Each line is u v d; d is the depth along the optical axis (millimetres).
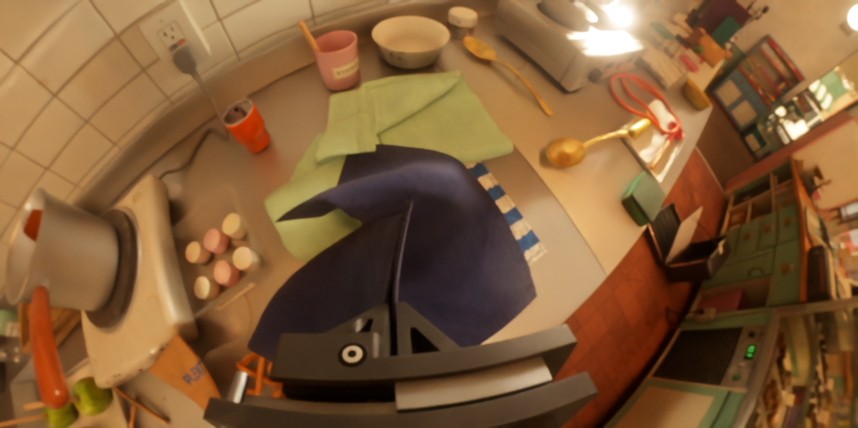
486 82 428
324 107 390
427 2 425
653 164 375
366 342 68
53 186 183
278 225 290
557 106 422
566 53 372
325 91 403
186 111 328
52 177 174
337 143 319
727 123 2140
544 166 372
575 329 1126
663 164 397
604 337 1108
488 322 287
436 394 55
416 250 302
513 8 399
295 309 220
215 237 275
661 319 1134
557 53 389
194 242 272
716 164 1702
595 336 1111
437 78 375
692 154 1676
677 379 724
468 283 298
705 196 1509
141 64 214
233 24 282
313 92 402
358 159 326
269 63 372
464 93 407
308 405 56
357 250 228
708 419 393
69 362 177
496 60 428
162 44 203
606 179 374
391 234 197
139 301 203
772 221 706
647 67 535
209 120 381
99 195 275
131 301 198
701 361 671
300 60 408
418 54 381
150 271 219
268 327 212
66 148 177
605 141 404
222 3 237
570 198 356
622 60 407
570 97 436
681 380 696
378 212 248
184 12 191
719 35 945
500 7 423
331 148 314
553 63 412
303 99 396
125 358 172
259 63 358
